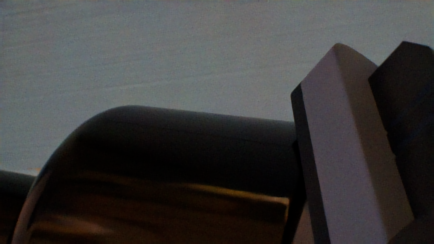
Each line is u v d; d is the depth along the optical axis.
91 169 0.094
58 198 0.092
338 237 0.072
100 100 0.244
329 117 0.086
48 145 0.257
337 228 0.073
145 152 0.095
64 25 0.240
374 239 0.067
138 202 0.090
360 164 0.076
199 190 0.090
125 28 0.233
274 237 0.085
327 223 0.075
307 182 0.082
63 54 0.244
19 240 0.091
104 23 0.235
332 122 0.085
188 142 0.095
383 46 0.207
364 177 0.074
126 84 0.239
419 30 0.202
